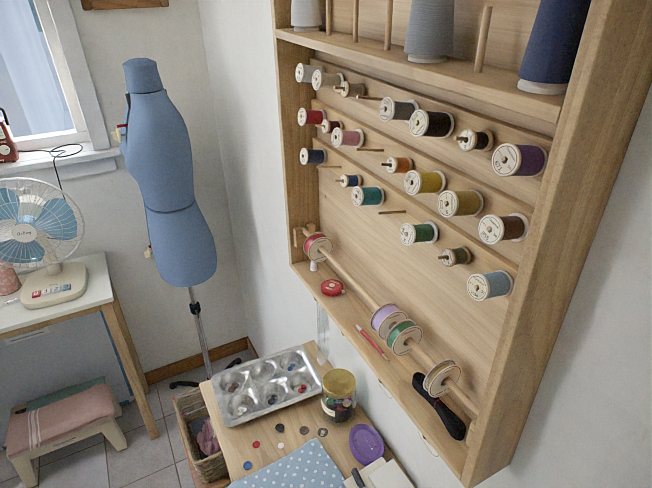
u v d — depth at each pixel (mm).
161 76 1555
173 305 2030
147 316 1992
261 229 1536
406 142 653
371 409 1066
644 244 393
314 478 953
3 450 1886
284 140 889
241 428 1066
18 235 1323
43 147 1583
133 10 1425
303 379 1179
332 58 781
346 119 769
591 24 303
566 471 548
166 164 1304
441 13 466
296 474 955
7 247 1366
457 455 639
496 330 585
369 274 873
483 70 458
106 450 1882
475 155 536
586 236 422
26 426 1682
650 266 393
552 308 462
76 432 1716
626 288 418
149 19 1458
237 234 1910
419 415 696
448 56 529
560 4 341
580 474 529
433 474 867
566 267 433
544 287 431
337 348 1167
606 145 364
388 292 822
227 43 1326
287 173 929
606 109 341
